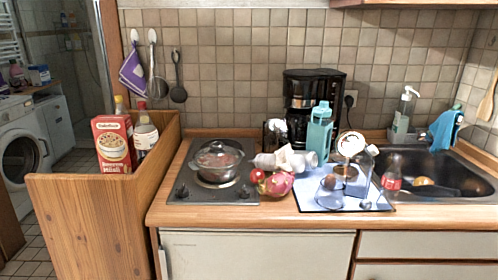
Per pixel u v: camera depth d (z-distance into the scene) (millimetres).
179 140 1286
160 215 806
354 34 1166
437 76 1223
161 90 1271
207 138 1305
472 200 863
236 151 1008
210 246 849
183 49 1202
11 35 2568
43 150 2256
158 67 1232
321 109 983
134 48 1176
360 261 868
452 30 1152
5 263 1684
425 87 1242
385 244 834
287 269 878
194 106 1296
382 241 830
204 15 1150
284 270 880
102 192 751
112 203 764
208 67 1228
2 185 1655
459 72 1215
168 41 1190
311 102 1072
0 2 2505
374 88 1249
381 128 1319
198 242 844
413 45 1177
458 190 1080
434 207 835
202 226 801
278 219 795
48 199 763
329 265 869
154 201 866
